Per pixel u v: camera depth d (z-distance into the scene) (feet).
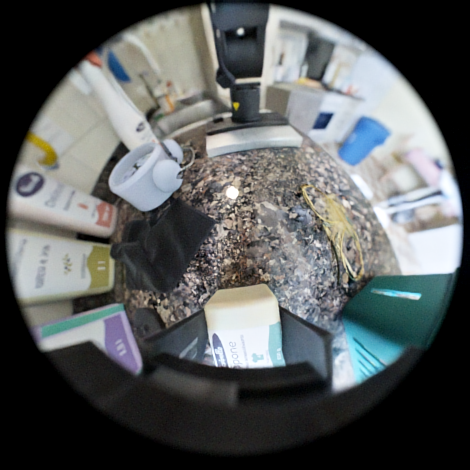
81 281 0.213
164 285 0.337
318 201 0.372
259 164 0.464
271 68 1.245
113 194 0.625
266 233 0.363
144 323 0.274
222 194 0.434
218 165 0.494
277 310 0.180
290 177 0.422
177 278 0.344
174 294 0.336
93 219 0.349
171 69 1.292
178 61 1.151
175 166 0.360
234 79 0.246
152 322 0.272
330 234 0.312
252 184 0.431
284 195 0.398
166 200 0.472
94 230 0.362
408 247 1.973
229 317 0.184
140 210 0.454
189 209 0.421
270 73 1.372
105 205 0.444
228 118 0.526
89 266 0.266
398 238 2.247
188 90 1.608
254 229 0.373
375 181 3.253
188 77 1.682
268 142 0.464
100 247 0.354
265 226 0.371
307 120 1.649
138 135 0.379
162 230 0.393
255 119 0.455
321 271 0.296
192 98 1.092
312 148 0.475
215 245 0.373
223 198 0.427
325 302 0.261
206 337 0.177
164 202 0.470
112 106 0.202
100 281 0.299
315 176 0.410
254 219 0.384
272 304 0.182
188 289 0.337
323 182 0.396
